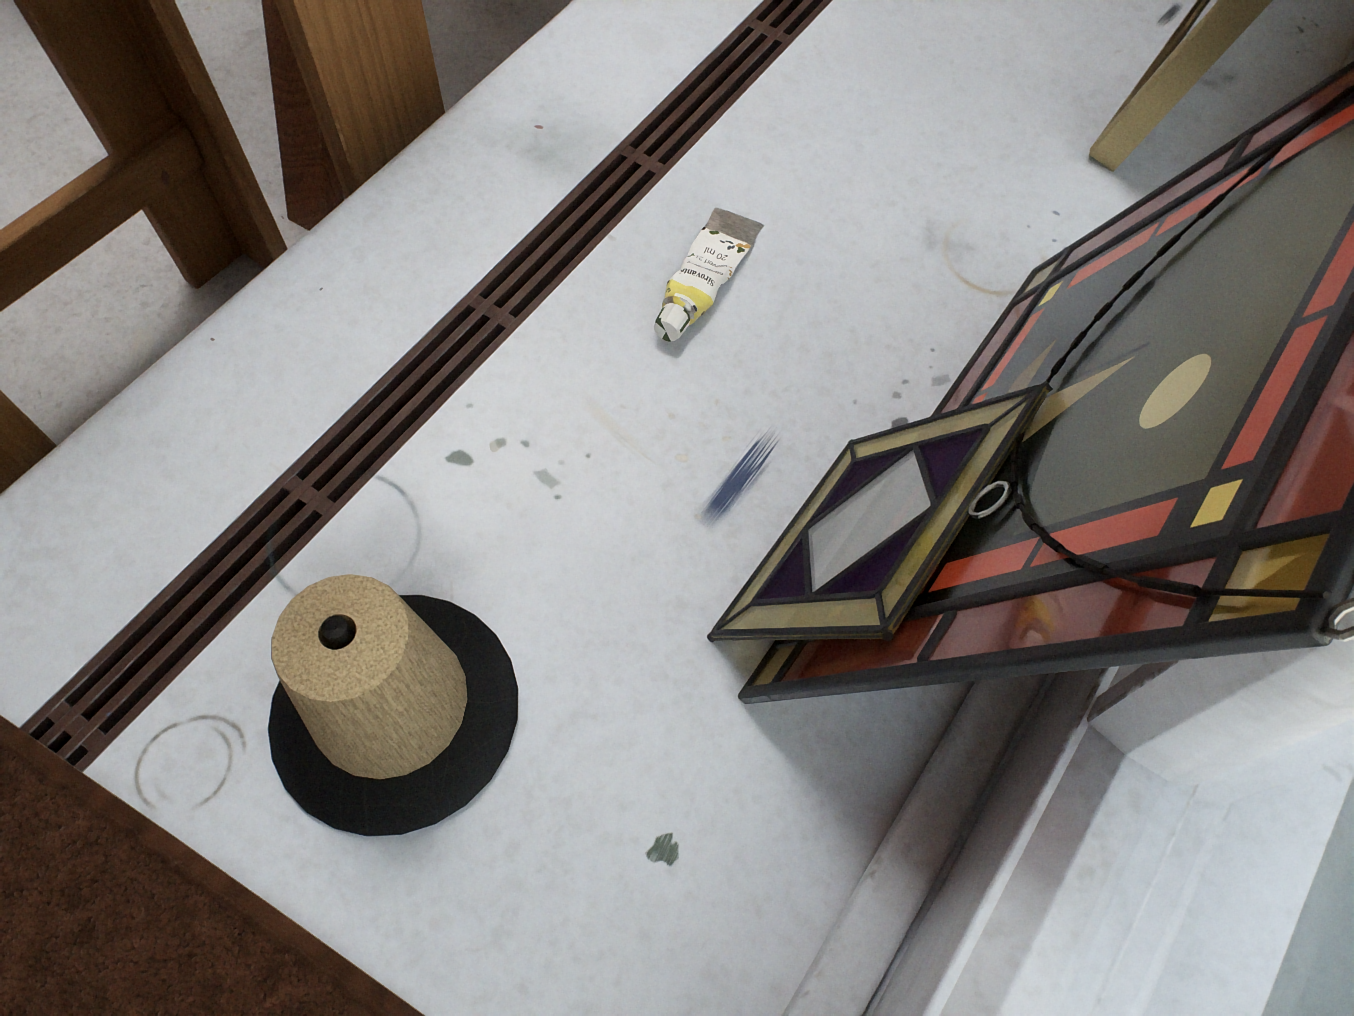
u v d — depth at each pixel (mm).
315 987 370
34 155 1150
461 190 548
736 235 536
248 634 432
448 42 1255
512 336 506
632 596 445
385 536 455
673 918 387
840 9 622
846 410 493
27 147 1155
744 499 469
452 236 534
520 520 460
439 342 511
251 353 497
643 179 561
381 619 341
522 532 458
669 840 399
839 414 491
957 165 567
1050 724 369
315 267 521
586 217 550
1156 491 268
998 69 603
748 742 418
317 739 374
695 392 495
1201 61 498
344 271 521
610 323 512
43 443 561
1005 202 556
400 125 648
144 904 380
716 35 609
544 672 429
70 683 421
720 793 408
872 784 412
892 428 453
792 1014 357
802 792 410
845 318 518
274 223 1021
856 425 489
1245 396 267
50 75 1206
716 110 593
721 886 393
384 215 538
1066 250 504
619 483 471
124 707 421
